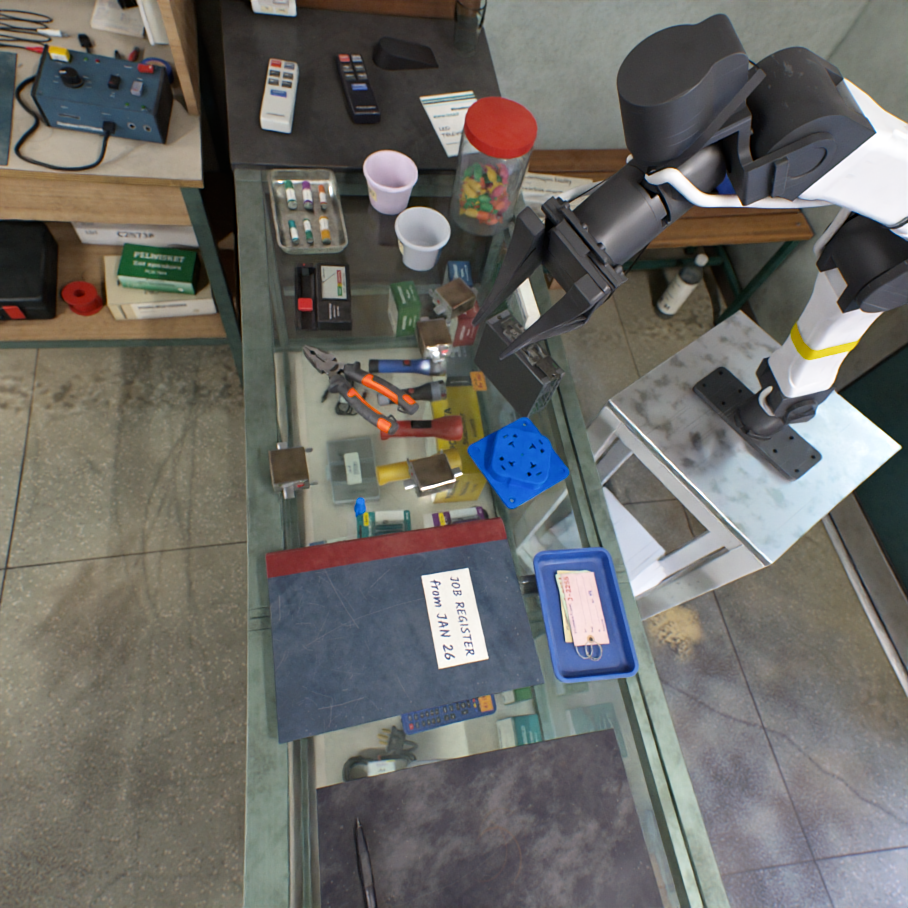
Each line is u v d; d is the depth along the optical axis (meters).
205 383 1.898
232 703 1.533
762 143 0.445
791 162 0.443
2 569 1.597
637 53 0.415
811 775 1.659
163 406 1.846
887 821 1.641
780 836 1.587
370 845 0.663
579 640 0.780
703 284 2.376
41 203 1.213
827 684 1.768
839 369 1.920
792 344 0.779
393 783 0.689
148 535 1.678
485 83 1.240
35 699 1.489
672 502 1.948
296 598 0.740
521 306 0.960
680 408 0.974
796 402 0.849
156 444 1.792
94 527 1.669
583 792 0.713
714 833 1.566
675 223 1.853
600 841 0.695
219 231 1.764
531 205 1.796
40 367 1.846
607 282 0.449
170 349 1.932
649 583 1.597
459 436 1.151
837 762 1.683
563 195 0.503
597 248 0.443
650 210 0.463
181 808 1.434
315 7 1.251
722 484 0.924
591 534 0.871
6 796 1.409
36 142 1.165
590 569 0.830
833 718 1.730
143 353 1.912
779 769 1.652
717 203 0.477
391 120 1.158
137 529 1.681
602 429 1.016
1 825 1.389
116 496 1.712
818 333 0.721
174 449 1.792
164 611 1.602
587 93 1.834
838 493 0.945
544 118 1.879
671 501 1.949
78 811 1.411
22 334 1.540
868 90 1.768
